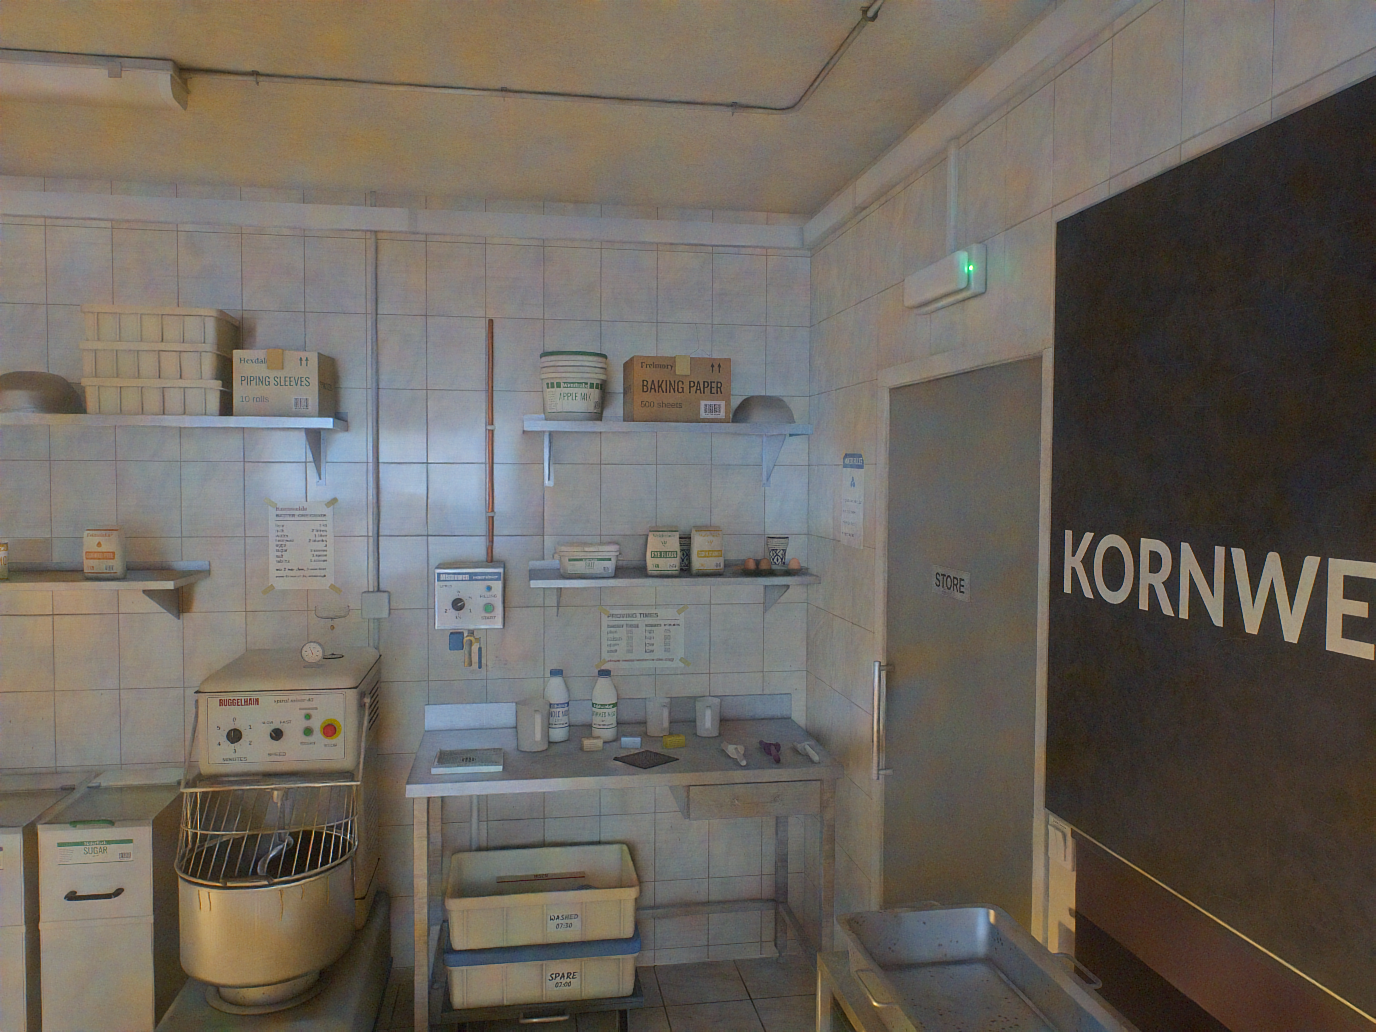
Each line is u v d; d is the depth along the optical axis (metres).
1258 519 1.465
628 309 3.682
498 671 3.658
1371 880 1.272
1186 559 1.623
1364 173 1.281
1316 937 1.360
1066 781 1.980
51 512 3.397
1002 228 2.286
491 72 2.452
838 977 1.877
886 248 3.005
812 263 3.761
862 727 3.220
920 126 2.639
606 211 3.655
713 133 2.884
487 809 3.673
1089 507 1.899
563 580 3.304
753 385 3.768
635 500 3.714
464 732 3.585
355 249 3.520
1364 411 1.282
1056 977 1.714
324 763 2.993
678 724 3.716
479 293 3.594
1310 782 1.370
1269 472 1.444
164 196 3.414
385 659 3.592
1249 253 1.483
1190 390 1.613
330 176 3.327
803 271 3.782
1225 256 1.533
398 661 3.600
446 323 3.580
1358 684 1.291
